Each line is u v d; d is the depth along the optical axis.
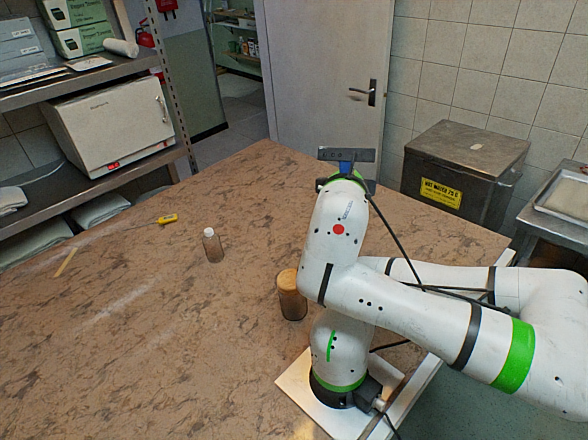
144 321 1.159
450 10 1.796
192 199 1.655
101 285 1.290
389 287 0.675
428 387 1.761
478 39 1.772
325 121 2.376
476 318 0.622
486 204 1.635
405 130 2.305
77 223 1.785
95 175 1.587
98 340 1.117
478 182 1.608
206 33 3.509
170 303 1.207
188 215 1.566
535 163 1.862
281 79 2.477
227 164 1.873
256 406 0.933
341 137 2.345
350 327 0.795
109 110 1.502
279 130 2.763
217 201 1.630
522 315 0.706
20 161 1.689
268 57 2.511
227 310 1.169
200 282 1.268
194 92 3.667
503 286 0.756
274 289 1.222
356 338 0.787
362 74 2.004
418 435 1.606
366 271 0.694
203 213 1.570
